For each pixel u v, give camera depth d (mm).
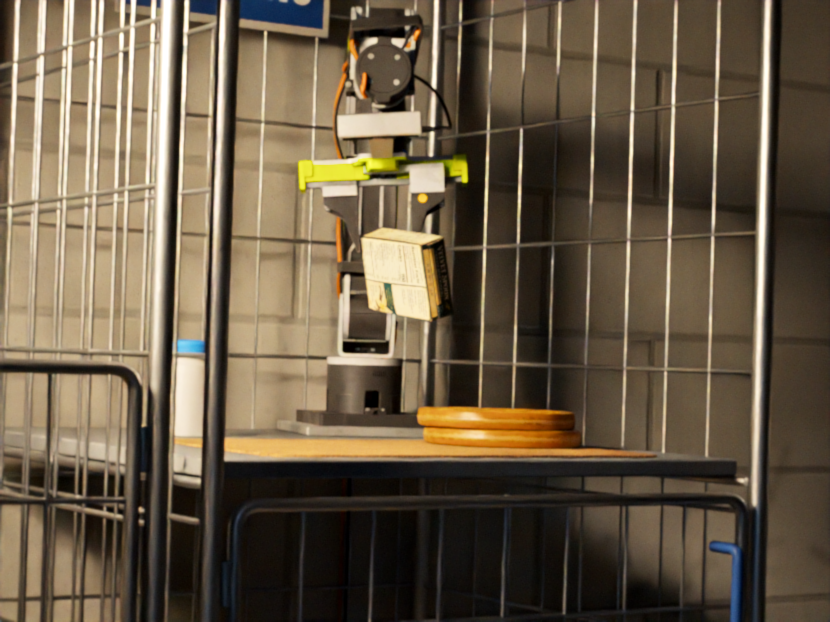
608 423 2891
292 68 2614
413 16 2191
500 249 2790
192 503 2536
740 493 3025
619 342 2902
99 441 2062
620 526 2311
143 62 2501
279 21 2551
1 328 2401
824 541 3117
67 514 2445
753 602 2102
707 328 2991
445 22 2688
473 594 2562
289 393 2611
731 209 3016
